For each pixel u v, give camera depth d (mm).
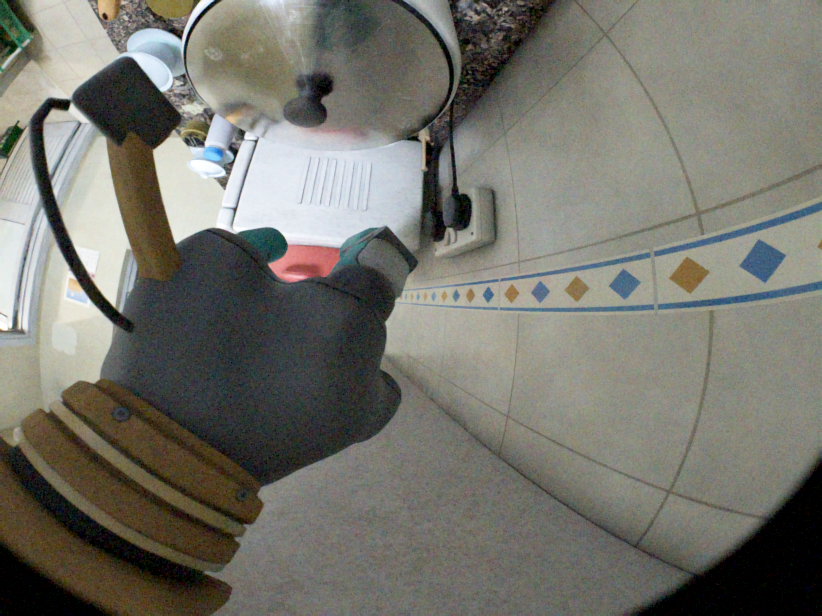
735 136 77
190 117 524
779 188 52
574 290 207
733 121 76
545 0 224
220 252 72
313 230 477
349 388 60
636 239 154
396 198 518
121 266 1551
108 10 179
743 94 64
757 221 67
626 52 148
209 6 139
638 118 151
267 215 473
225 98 235
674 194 125
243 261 74
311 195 494
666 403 92
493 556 69
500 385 270
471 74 381
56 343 1246
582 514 89
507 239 327
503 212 344
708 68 83
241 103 241
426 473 196
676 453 64
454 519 119
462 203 372
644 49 130
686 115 110
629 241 160
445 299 479
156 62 286
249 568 54
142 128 52
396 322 778
